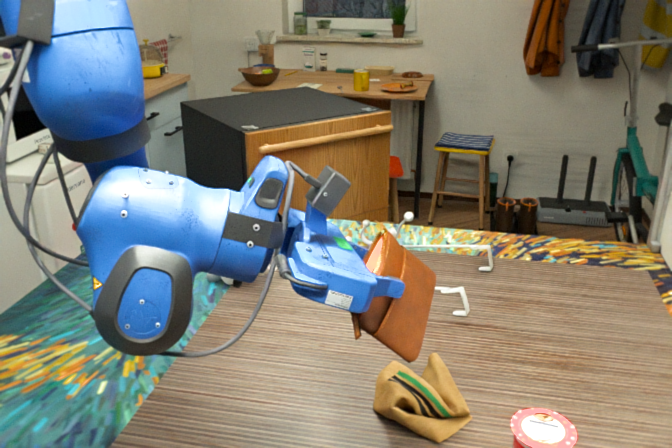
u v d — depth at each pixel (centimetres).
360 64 381.9
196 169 262.5
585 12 346.6
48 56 55.5
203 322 112.5
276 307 117.3
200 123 248.2
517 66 364.0
